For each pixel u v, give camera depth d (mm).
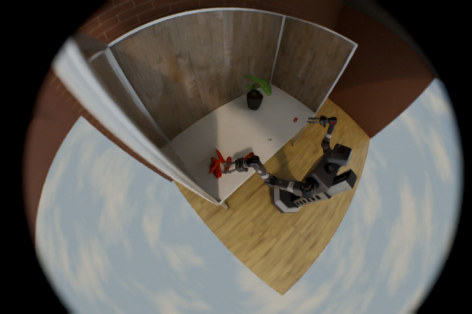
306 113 1339
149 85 573
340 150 623
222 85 1062
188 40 484
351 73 1735
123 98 207
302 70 1045
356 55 1262
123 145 785
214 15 391
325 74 883
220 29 525
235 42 702
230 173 943
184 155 1075
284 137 1181
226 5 371
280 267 1443
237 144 1129
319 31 530
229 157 1038
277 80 1412
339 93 2438
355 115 2461
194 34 466
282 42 893
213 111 1273
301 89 1261
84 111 317
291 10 587
